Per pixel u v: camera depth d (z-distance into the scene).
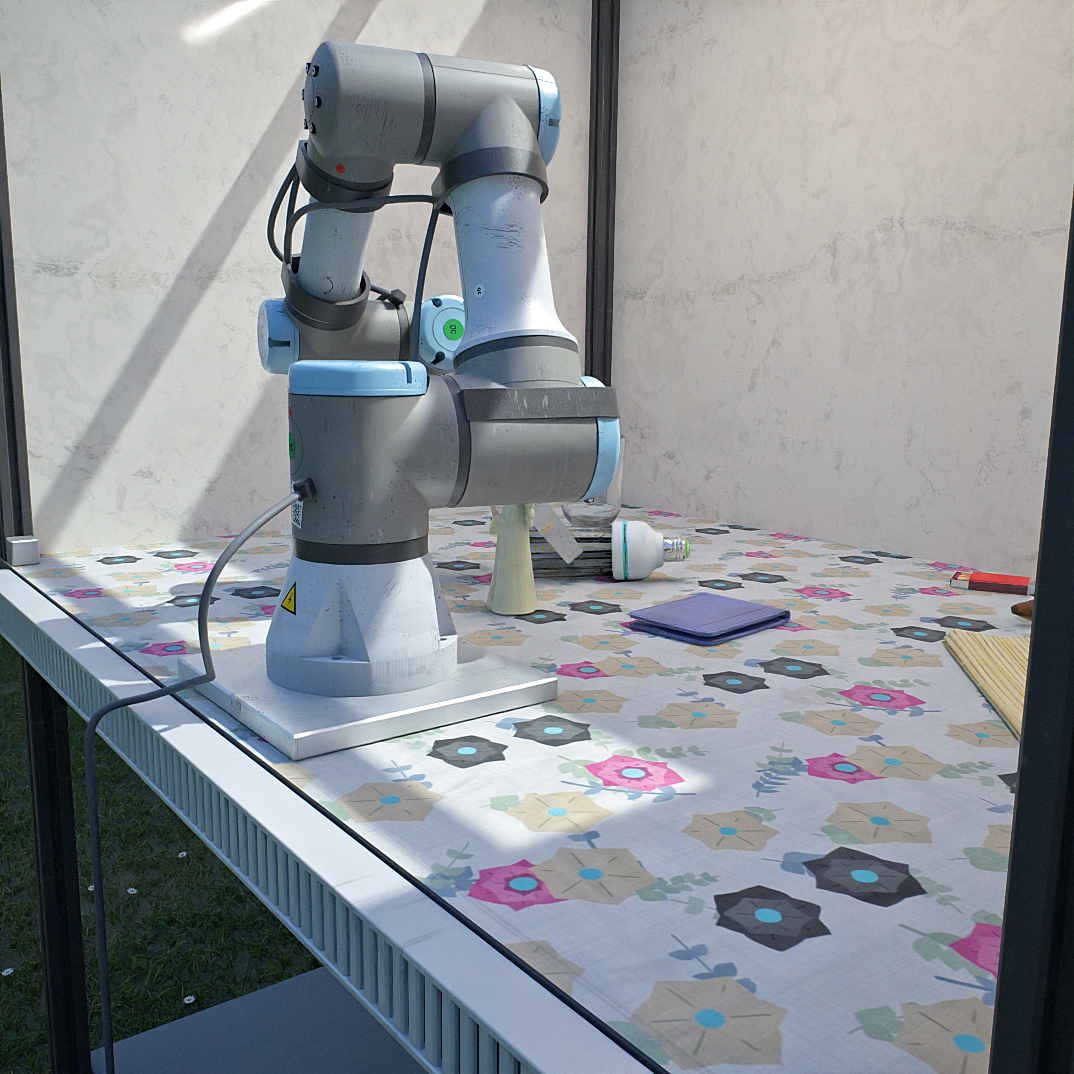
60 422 1.176
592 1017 0.379
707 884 0.471
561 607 0.969
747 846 0.508
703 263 1.438
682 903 0.455
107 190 1.170
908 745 0.640
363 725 0.626
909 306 1.198
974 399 1.147
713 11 1.382
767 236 1.347
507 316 0.727
